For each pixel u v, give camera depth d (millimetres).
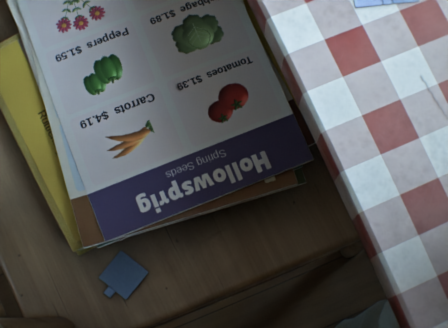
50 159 754
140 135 738
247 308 1197
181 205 724
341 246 771
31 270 761
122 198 725
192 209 727
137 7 765
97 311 753
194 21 762
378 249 465
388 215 468
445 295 457
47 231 769
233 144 736
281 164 731
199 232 769
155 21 762
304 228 769
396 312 474
